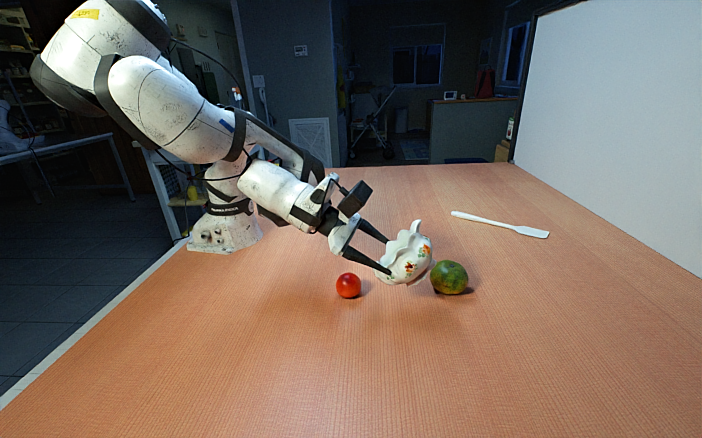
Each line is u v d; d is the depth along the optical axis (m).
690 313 0.572
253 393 0.473
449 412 0.431
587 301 0.616
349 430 0.416
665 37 0.726
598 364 0.486
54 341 1.595
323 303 0.653
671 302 0.601
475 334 0.555
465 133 3.175
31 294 1.983
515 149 1.500
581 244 0.810
